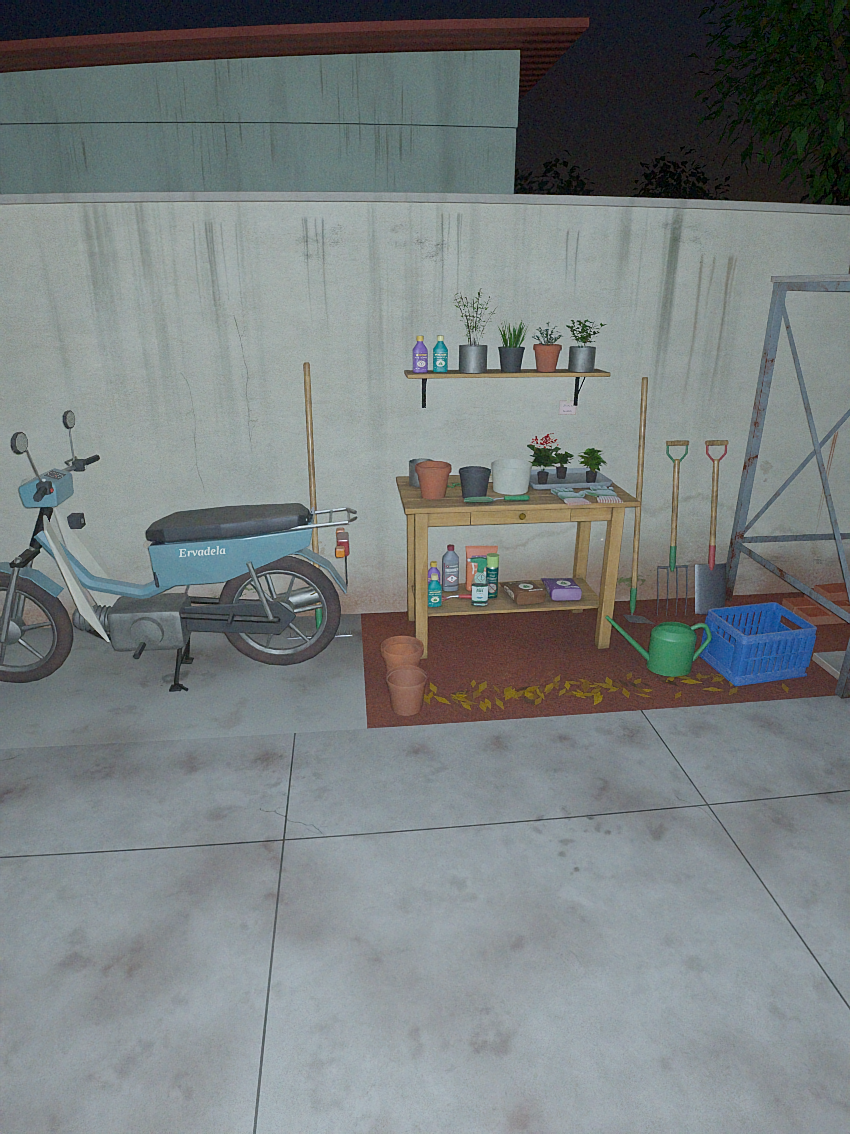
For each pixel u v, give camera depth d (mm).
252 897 2021
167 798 2422
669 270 3315
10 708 2944
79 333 3138
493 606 3413
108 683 3143
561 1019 1668
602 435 3597
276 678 3190
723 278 3356
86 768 2572
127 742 2727
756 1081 1517
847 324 3509
